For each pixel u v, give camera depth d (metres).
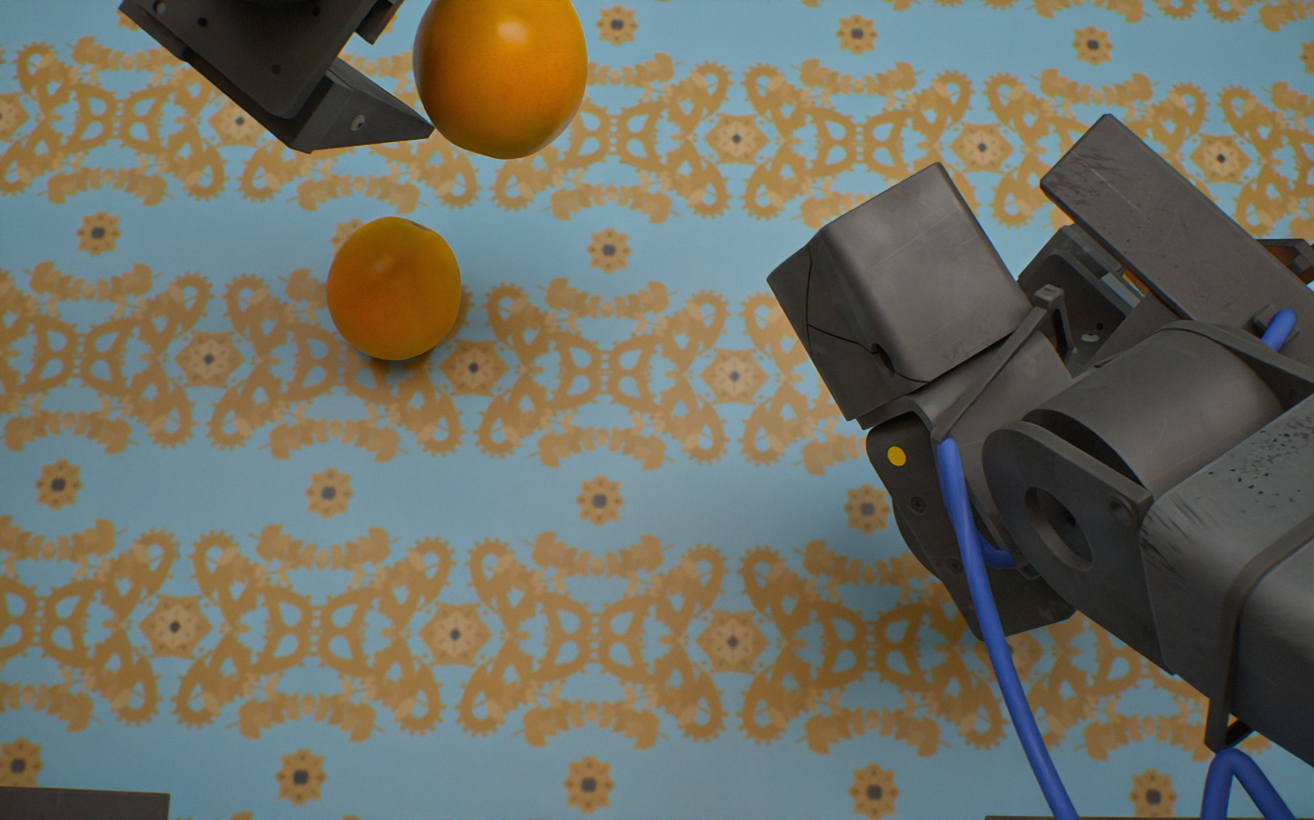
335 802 0.525
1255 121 0.625
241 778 0.526
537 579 0.552
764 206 0.604
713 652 0.546
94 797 0.479
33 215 0.593
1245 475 0.234
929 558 0.365
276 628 0.544
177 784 0.525
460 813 0.525
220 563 0.551
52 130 0.606
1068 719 0.542
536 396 0.575
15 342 0.576
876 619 0.551
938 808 0.530
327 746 0.531
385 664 0.541
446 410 0.572
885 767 0.534
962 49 0.631
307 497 0.560
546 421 0.572
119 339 0.577
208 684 0.536
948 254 0.331
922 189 0.333
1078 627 0.553
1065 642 0.551
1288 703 0.218
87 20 0.623
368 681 0.538
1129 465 0.254
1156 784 0.535
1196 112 0.625
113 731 0.530
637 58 0.625
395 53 0.622
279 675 0.538
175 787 0.524
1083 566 0.280
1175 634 0.246
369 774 0.528
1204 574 0.225
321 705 0.535
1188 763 0.538
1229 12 0.642
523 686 0.540
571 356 0.581
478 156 0.608
